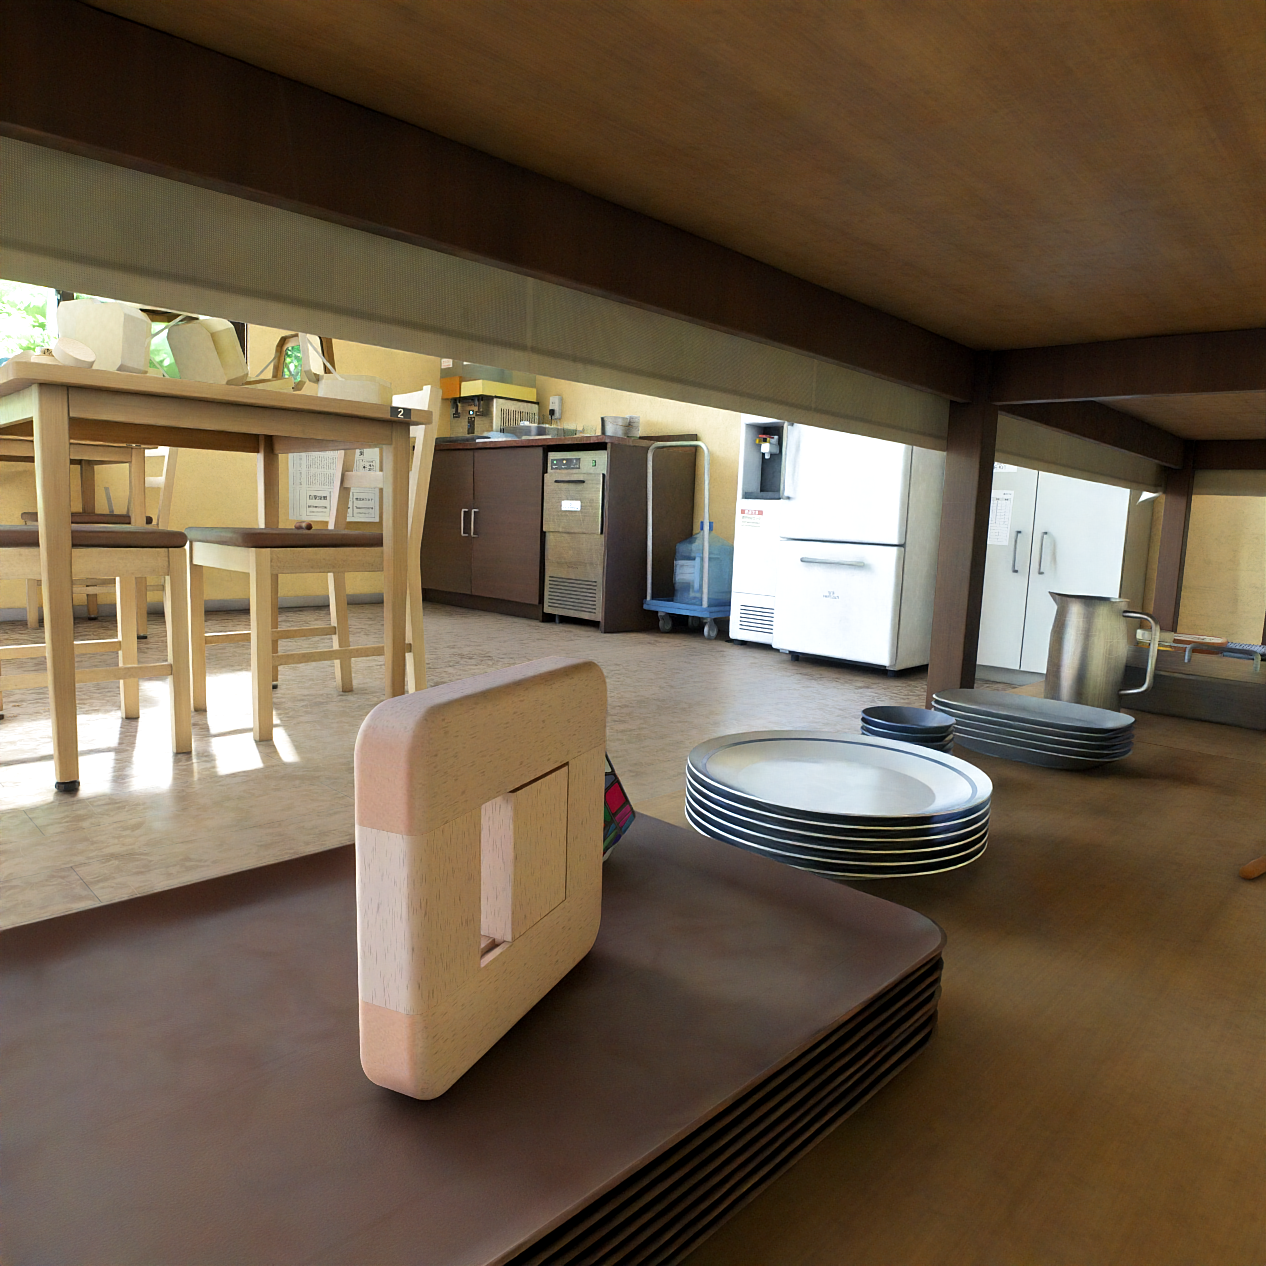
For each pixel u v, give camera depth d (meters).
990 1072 0.400
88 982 0.351
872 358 0.963
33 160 0.452
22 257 0.451
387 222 0.535
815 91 0.477
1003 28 0.404
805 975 0.384
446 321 0.648
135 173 0.490
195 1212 0.237
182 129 0.445
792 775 0.701
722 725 2.201
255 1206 0.241
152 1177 0.249
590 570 3.879
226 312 0.534
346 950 0.389
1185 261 0.733
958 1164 0.339
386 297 0.610
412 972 0.273
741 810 0.655
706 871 0.494
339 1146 0.267
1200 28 0.391
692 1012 0.352
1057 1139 0.354
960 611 1.193
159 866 1.208
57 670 1.458
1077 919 0.564
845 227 0.699
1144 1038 0.429
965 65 0.440
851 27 0.412
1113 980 0.486
